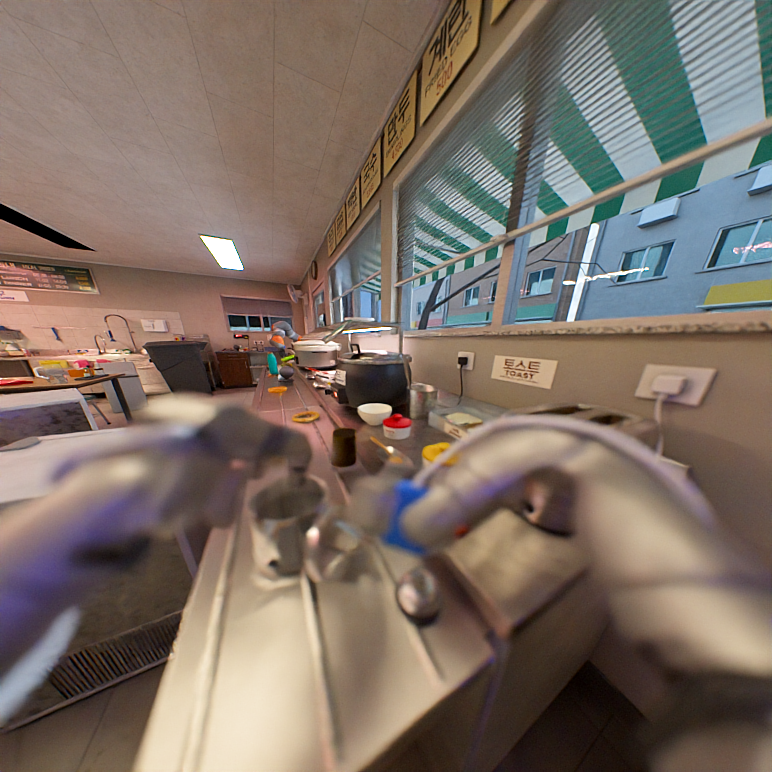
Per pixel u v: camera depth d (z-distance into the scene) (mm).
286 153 1492
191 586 681
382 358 878
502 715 358
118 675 678
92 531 97
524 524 373
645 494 126
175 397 147
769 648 75
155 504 109
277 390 1445
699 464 448
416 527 182
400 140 1125
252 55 977
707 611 86
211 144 1429
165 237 2762
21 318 3521
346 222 1991
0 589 83
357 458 661
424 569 311
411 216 1205
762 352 375
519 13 618
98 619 601
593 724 617
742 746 66
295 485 296
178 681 228
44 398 1231
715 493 436
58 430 1205
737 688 70
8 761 555
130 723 611
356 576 330
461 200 906
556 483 186
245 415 168
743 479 407
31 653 93
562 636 381
